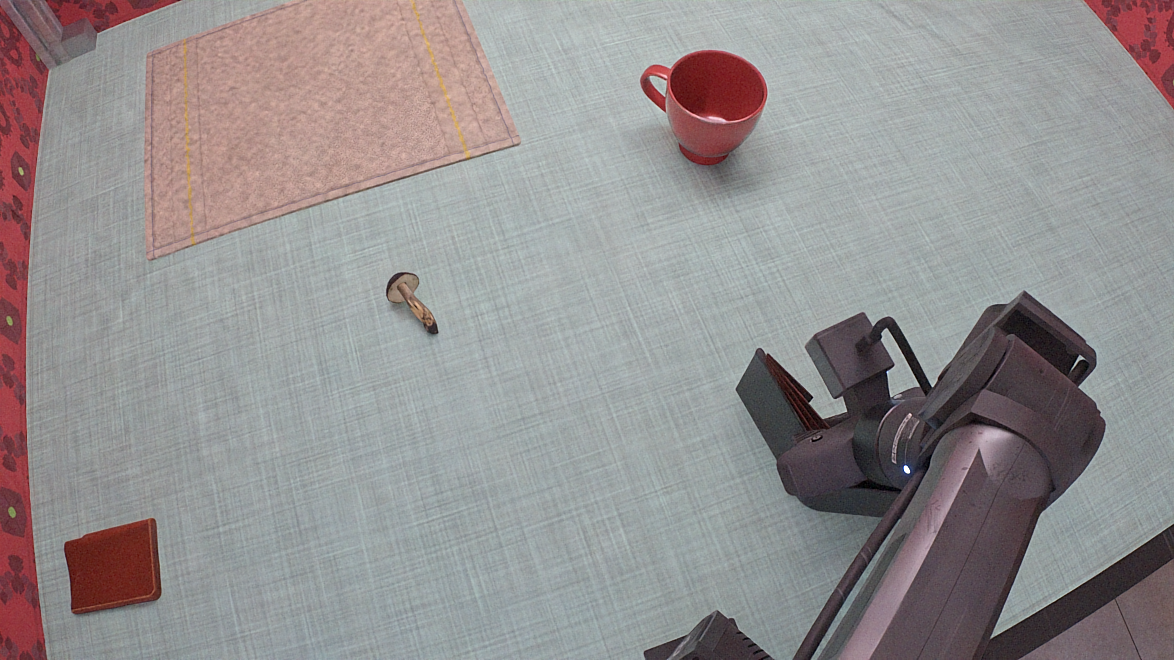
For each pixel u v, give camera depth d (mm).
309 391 666
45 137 813
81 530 607
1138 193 761
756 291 705
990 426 281
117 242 740
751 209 745
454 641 574
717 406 657
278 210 747
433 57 835
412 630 577
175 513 616
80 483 626
